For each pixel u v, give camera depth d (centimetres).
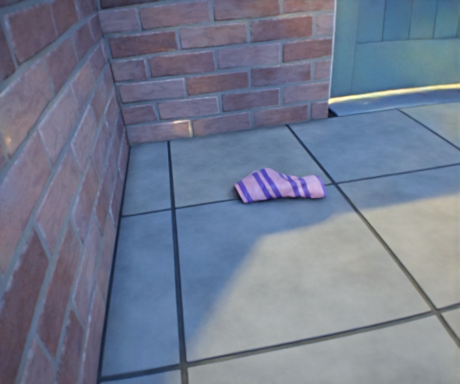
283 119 136.0
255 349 60.3
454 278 68.6
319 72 128.7
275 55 123.1
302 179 93.3
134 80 120.2
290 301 67.7
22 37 47.3
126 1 107.3
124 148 118.7
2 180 38.2
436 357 55.3
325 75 129.6
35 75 51.2
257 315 65.6
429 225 82.4
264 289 70.5
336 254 77.1
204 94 126.3
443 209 86.9
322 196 93.0
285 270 74.3
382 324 62.3
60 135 58.7
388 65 148.7
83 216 64.1
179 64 119.4
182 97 125.6
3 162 38.4
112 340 63.5
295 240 81.8
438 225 82.2
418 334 59.4
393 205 89.9
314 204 92.8
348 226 84.5
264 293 69.7
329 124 134.1
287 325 63.4
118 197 97.3
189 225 89.4
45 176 49.9
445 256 73.8
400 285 68.7
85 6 90.7
